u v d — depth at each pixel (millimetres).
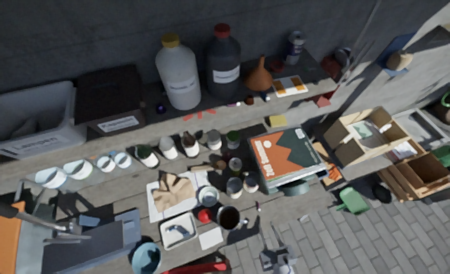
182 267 1414
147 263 820
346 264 1532
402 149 1635
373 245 1602
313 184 1033
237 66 579
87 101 529
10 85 572
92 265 805
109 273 805
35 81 587
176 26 587
